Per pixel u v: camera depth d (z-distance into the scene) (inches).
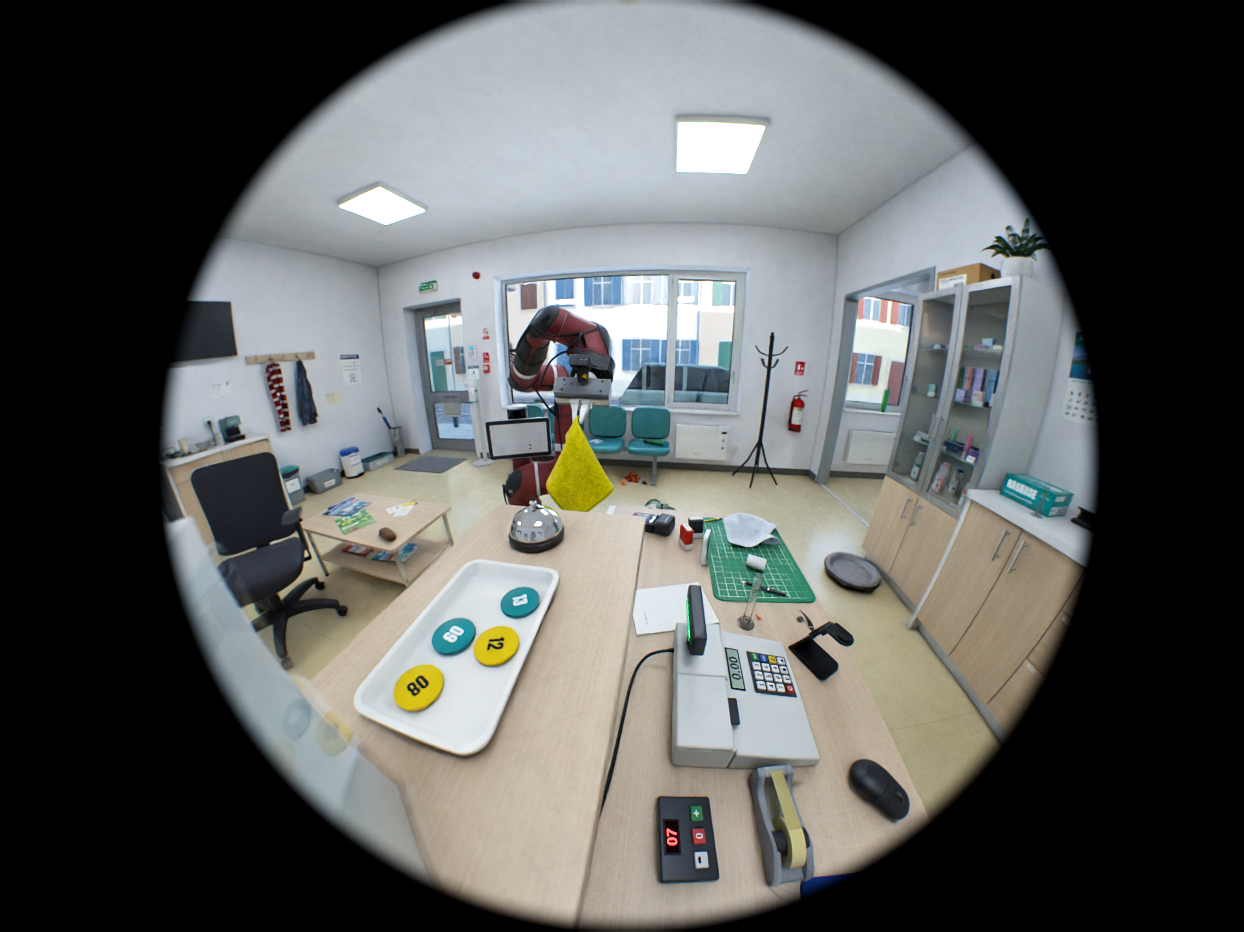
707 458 141.48
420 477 132.74
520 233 120.87
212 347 61.67
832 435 122.77
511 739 6.62
